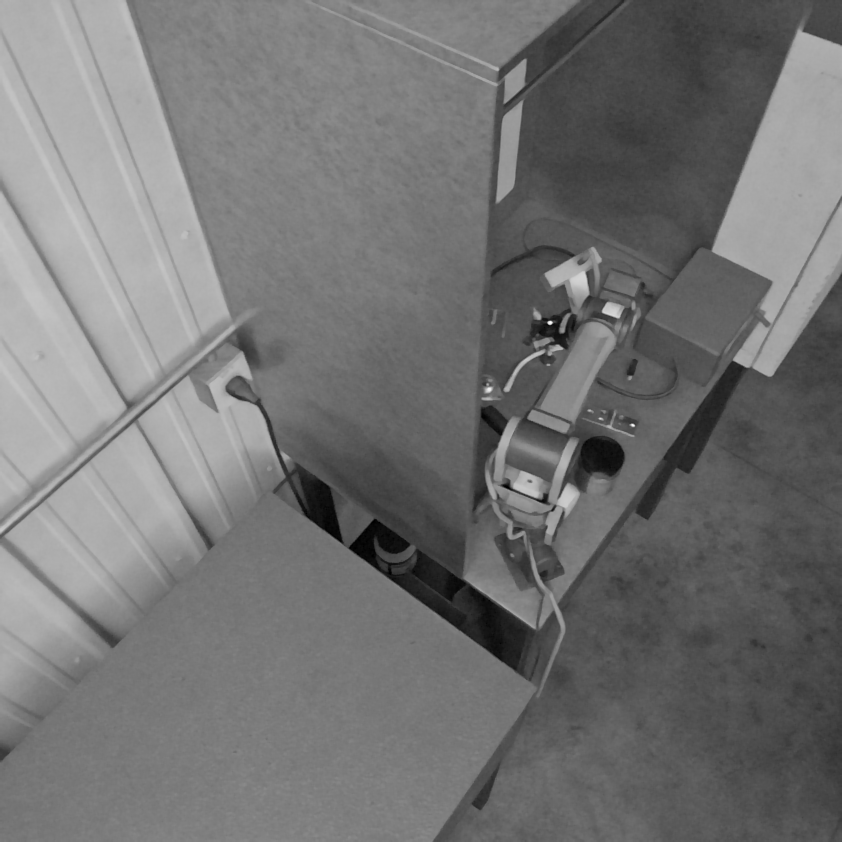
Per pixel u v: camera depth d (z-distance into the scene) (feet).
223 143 2.759
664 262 5.444
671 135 4.736
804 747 6.459
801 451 7.924
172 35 2.506
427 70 1.937
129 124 2.931
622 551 7.383
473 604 6.056
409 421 3.359
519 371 5.006
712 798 6.268
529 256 5.527
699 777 6.350
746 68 4.185
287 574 3.946
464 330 2.621
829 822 6.168
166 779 3.452
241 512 5.150
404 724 3.561
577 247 5.566
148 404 3.622
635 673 6.790
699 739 6.501
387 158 2.261
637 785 6.324
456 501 3.629
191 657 3.732
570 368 3.393
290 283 3.171
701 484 7.743
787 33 3.940
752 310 4.832
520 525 3.769
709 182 4.794
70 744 3.534
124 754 3.508
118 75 2.789
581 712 6.626
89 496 3.843
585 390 3.322
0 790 3.437
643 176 5.064
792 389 8.320
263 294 3.399
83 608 4.287
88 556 4.071
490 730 3.543
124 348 3.513
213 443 4.472
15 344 3.029
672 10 4.218
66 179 2.827
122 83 2.819
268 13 2.155
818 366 8.473
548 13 1.915
